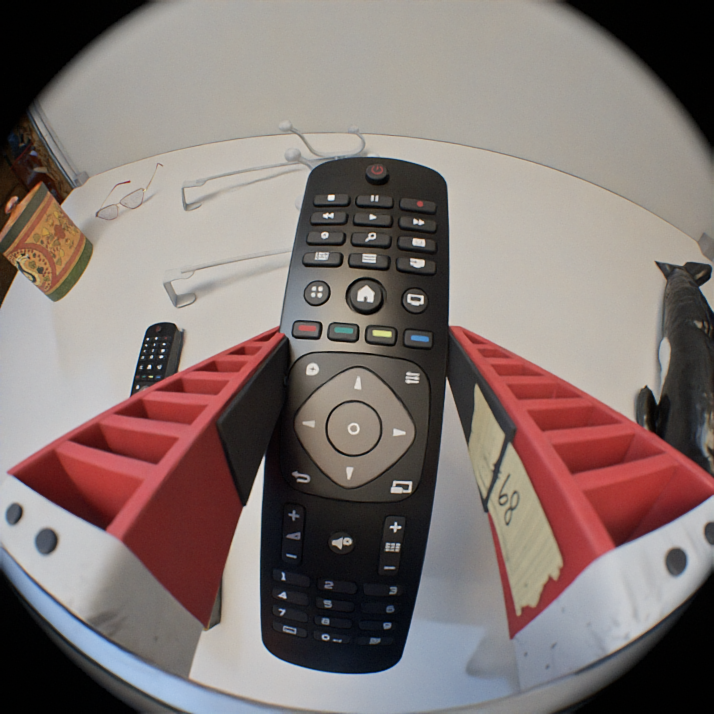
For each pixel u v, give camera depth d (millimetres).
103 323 371
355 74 362
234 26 273
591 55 182
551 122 332
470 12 208
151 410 57
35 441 309
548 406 53
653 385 259
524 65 261
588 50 177
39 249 317
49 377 350
